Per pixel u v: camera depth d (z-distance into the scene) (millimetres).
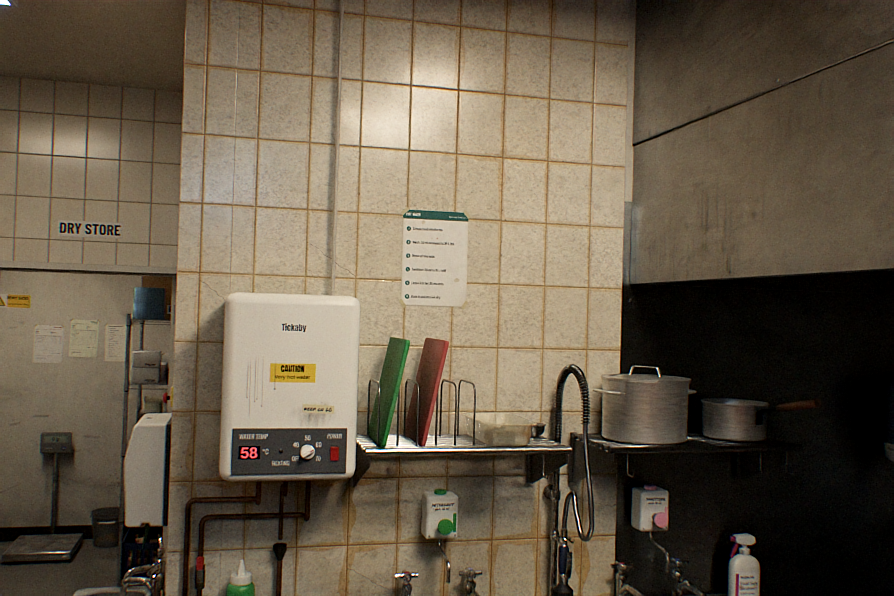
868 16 1766
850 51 1815
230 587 2385
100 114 4121
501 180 2691
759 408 2615
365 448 2268
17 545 6135
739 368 2891
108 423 6694
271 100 2519
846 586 2985
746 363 2898
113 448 6701
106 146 4126
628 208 2797
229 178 2484
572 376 2742
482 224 2674
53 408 6597
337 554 2553
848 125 1819
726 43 2278
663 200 2594
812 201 1924
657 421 2482
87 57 3671
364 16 2591
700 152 2396
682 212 2482
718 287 2870
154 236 4176
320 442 2241
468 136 2666
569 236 2745
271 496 2507
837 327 2988
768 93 2098
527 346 2706
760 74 2125
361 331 2577
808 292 2960
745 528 2891
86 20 3191
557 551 2645
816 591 2955
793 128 1999
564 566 2557
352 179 2575
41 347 6579
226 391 2195
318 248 2548
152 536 5686
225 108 2484
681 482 2834
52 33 3357
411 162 2620
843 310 2994
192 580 2448
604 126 2778
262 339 2212
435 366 2367
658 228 2618
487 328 2674
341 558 2556
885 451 2927
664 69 2605
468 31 2669
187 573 2418
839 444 2985
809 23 1949
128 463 2449
